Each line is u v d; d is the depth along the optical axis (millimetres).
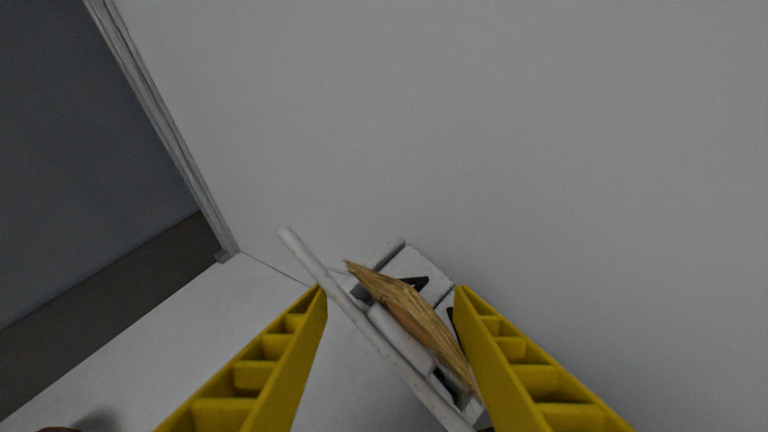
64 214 1327
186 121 366
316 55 211
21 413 340
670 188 148
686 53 119
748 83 115
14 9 1057
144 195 1598
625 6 120
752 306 159
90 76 1282
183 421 52
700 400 211
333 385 351
